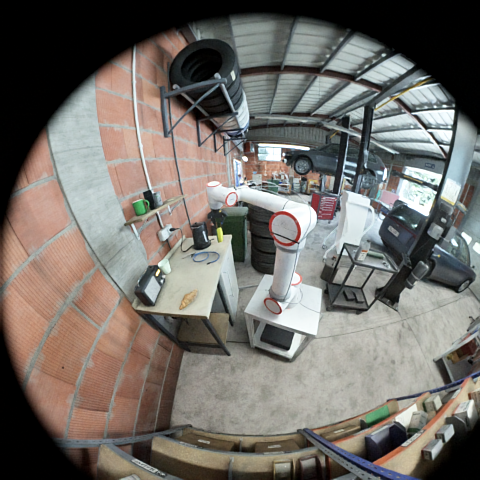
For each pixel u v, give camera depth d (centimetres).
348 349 128.2
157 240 95.0
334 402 89.5
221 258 105.5
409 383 79.3
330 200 342.8
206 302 74.2
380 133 327.0
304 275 221.5
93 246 37.8
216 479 24.5
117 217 50.7
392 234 230.9
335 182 400.4
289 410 89.6
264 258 201.5
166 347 99.3
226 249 116.3
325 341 138.8
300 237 39.3
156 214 89.0
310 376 112.1
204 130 137.3
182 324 123.3
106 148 27.8
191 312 68.9
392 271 101.6
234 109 102.6
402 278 143.1
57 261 19.6
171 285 83.8
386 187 584.8
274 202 54.0
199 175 158.0
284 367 121.0
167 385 86.9
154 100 37.1
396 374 92.9
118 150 35.9
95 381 28.5
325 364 119.5
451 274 147.5
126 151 41.8
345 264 245.5
